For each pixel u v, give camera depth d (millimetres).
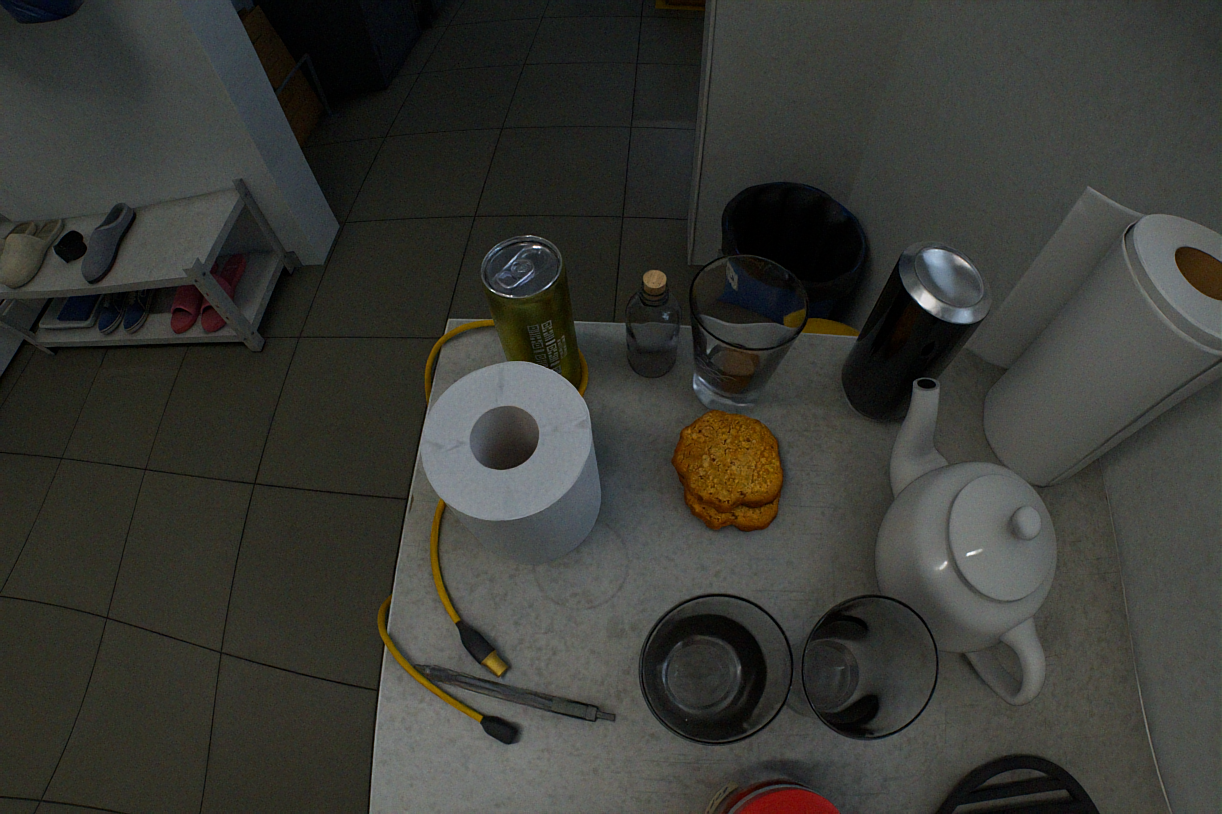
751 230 1240
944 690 364
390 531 1194
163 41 845
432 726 364
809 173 1176
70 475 1254
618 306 1425
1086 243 325
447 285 1468
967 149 681
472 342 495
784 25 867
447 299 1449
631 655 386
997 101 584
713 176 1213
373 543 1183
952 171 735
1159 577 350
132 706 1000
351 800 949
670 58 1916
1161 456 360
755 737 359
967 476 334
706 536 421
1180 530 335
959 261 342
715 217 1324
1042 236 531
